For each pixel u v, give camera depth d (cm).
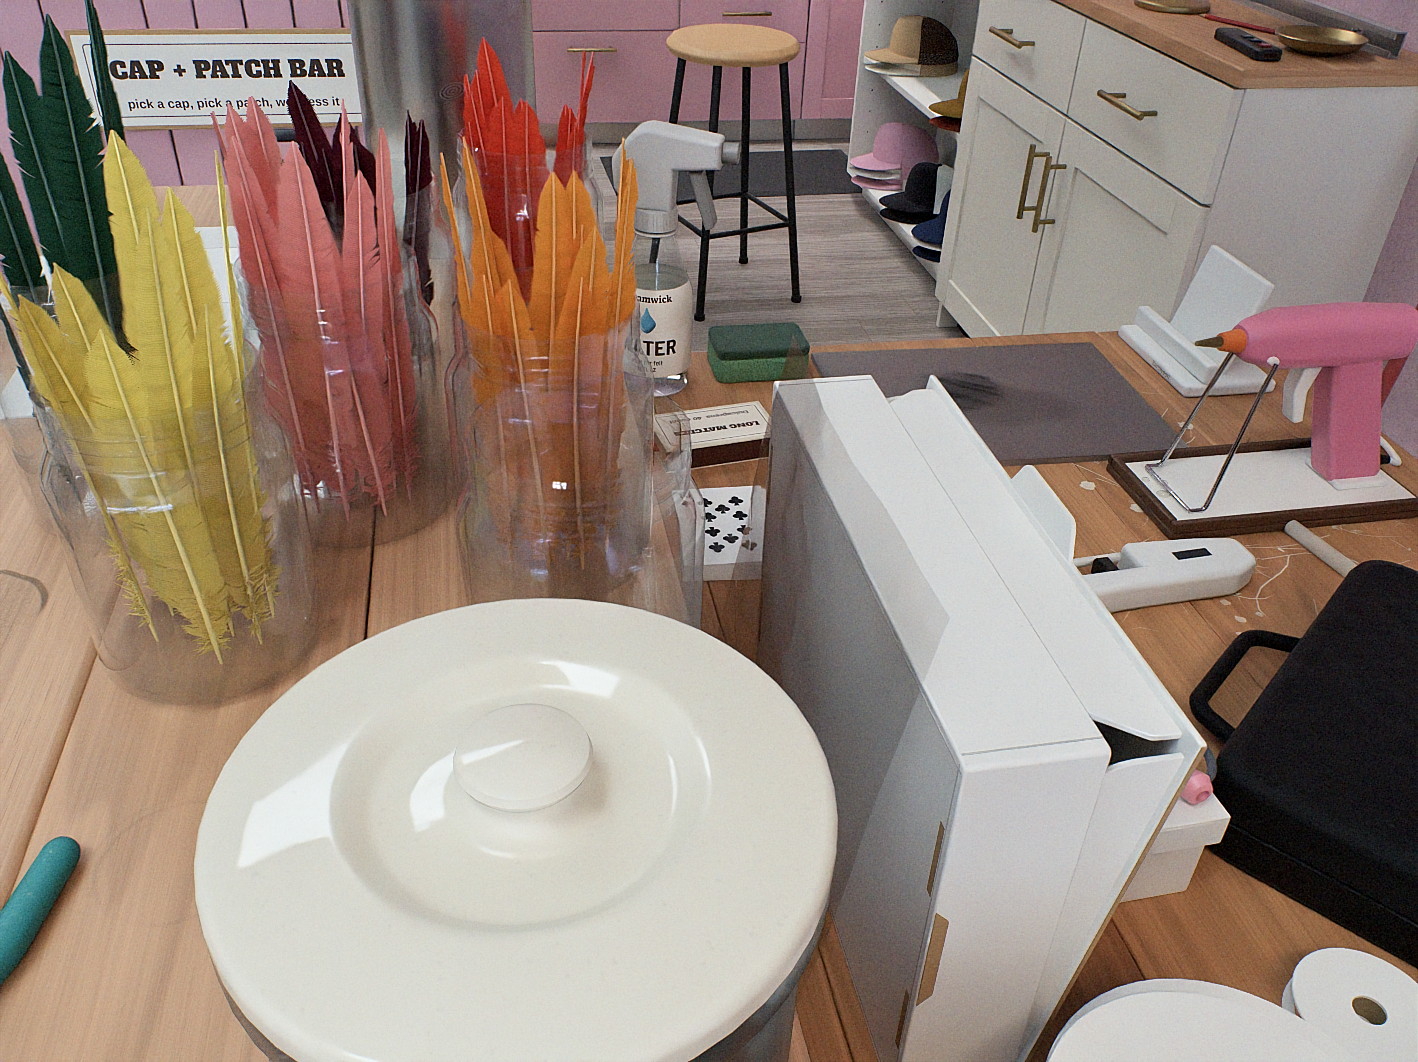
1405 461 91.5
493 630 27.2
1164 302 197.4
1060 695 39.2
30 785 38.9
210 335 36.7
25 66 236.4
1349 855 53.2
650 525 52.7
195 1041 31.7
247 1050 31.6
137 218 39.1
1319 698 60.4
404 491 54.2
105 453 36.7
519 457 45.3
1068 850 39.7
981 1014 44.6
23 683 42.9
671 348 93.0
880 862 46.1
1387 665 62.7
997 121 256.7
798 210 370.7
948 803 38.0
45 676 43.2
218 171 36.4
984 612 42.7
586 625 27.5
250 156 45.8
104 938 34.3
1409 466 90.9
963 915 40.7
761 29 288.9
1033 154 231.9
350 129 50.5
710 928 20.8
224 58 241.5
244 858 21.7
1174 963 53.4
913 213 337.6
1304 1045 42.1
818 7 400.6
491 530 51.9
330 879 21.2
